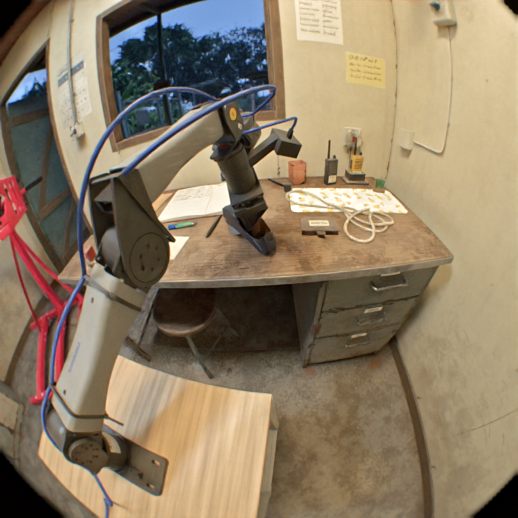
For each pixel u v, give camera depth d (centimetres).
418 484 28.6
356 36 54.2
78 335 14.5
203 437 20.2
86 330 14.5
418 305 74.8
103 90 61.0
